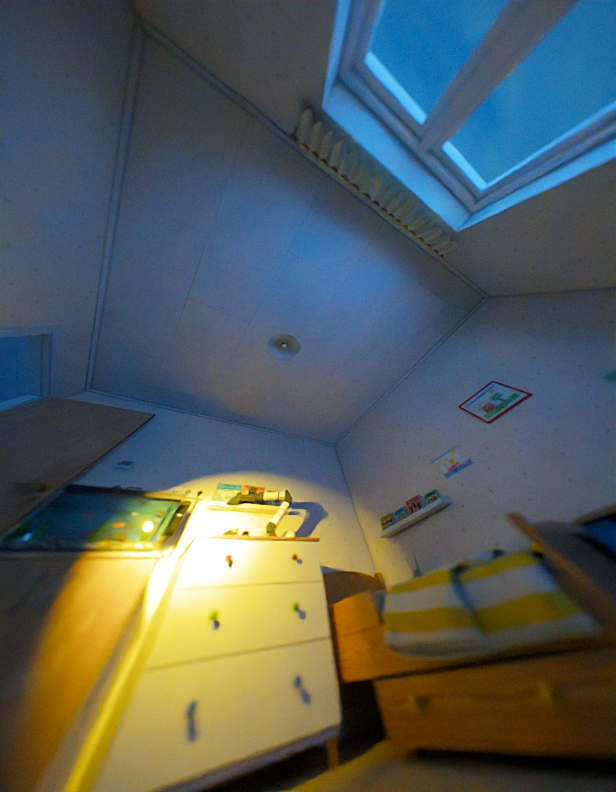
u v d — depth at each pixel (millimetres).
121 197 1396
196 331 1980
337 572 1505
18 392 2101
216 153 1337
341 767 681
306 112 1062
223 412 2611
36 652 648
